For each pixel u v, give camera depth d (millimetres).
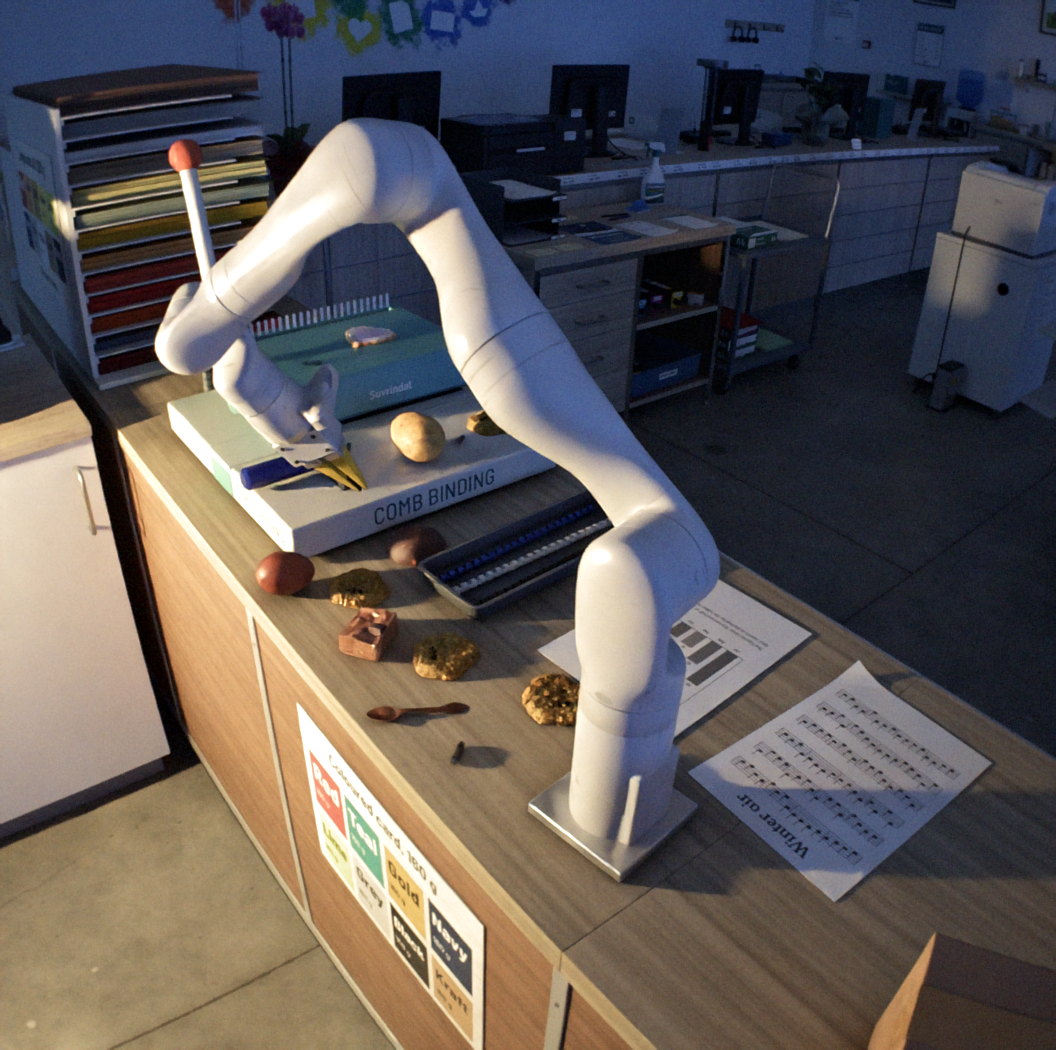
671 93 8328
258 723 1402
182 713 2007
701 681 1063
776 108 8560
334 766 1122
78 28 4983
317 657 1084
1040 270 3554
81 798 1929
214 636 1463
